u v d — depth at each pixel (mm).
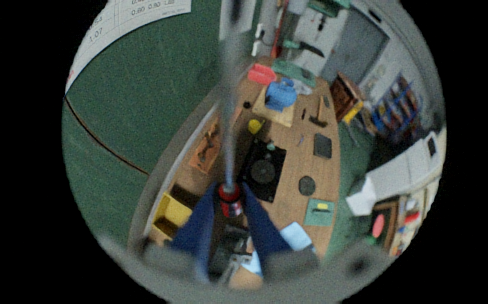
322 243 276
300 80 826
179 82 227
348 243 731
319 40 1375
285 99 524
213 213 83
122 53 67
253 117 564
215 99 523
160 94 185
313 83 808
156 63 142
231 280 165
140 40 85
